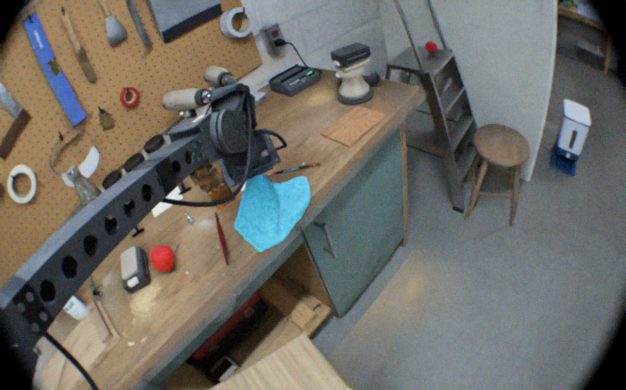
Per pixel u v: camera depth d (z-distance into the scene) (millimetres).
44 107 621
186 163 315
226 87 448
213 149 374
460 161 1649
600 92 2056
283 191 742
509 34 1161
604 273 1032
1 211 573
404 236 1529
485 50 1335
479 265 1390
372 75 988
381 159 1046
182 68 942
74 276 170
